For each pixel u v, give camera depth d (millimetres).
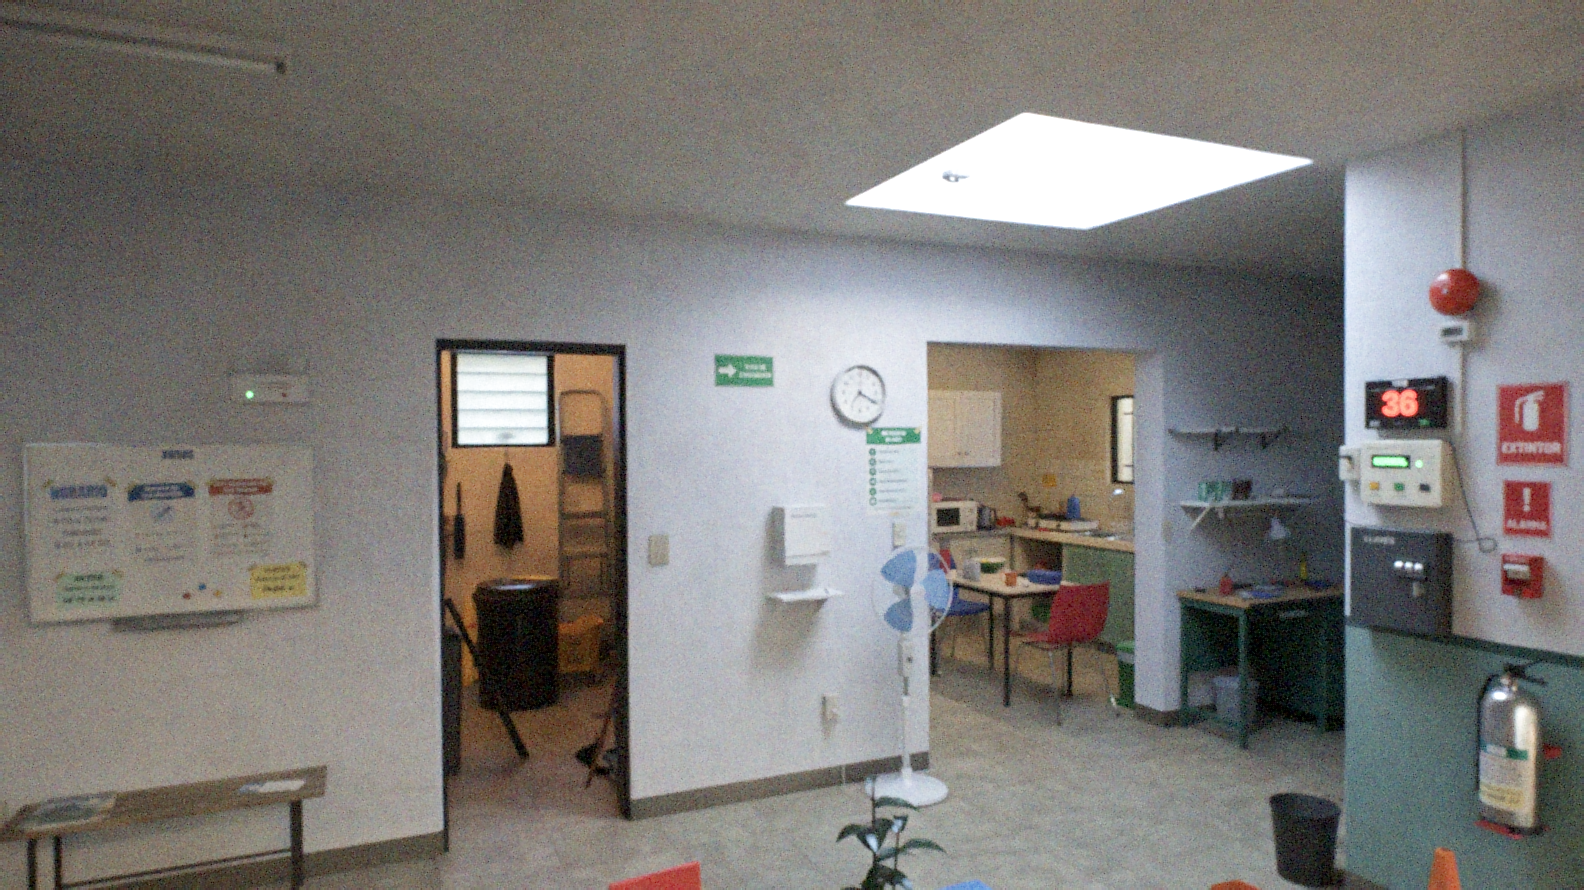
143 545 3486
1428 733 3230
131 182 3470
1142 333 5448
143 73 2558
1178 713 5595
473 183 3673
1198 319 5624
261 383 3591
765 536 4508
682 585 4344
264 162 3376
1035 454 9051
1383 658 3370
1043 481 8948
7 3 2135
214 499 3576
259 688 3656
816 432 4612
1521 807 2839
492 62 2503
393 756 3853
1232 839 4018
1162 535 5515
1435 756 3210
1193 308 5607
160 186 3507
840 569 4674
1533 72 2632
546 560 7196
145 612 3492
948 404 8296
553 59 2486
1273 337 5880
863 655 4731
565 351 4156
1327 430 6090
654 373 4278
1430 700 3223
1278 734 5423
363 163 3398
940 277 4889
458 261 3933
